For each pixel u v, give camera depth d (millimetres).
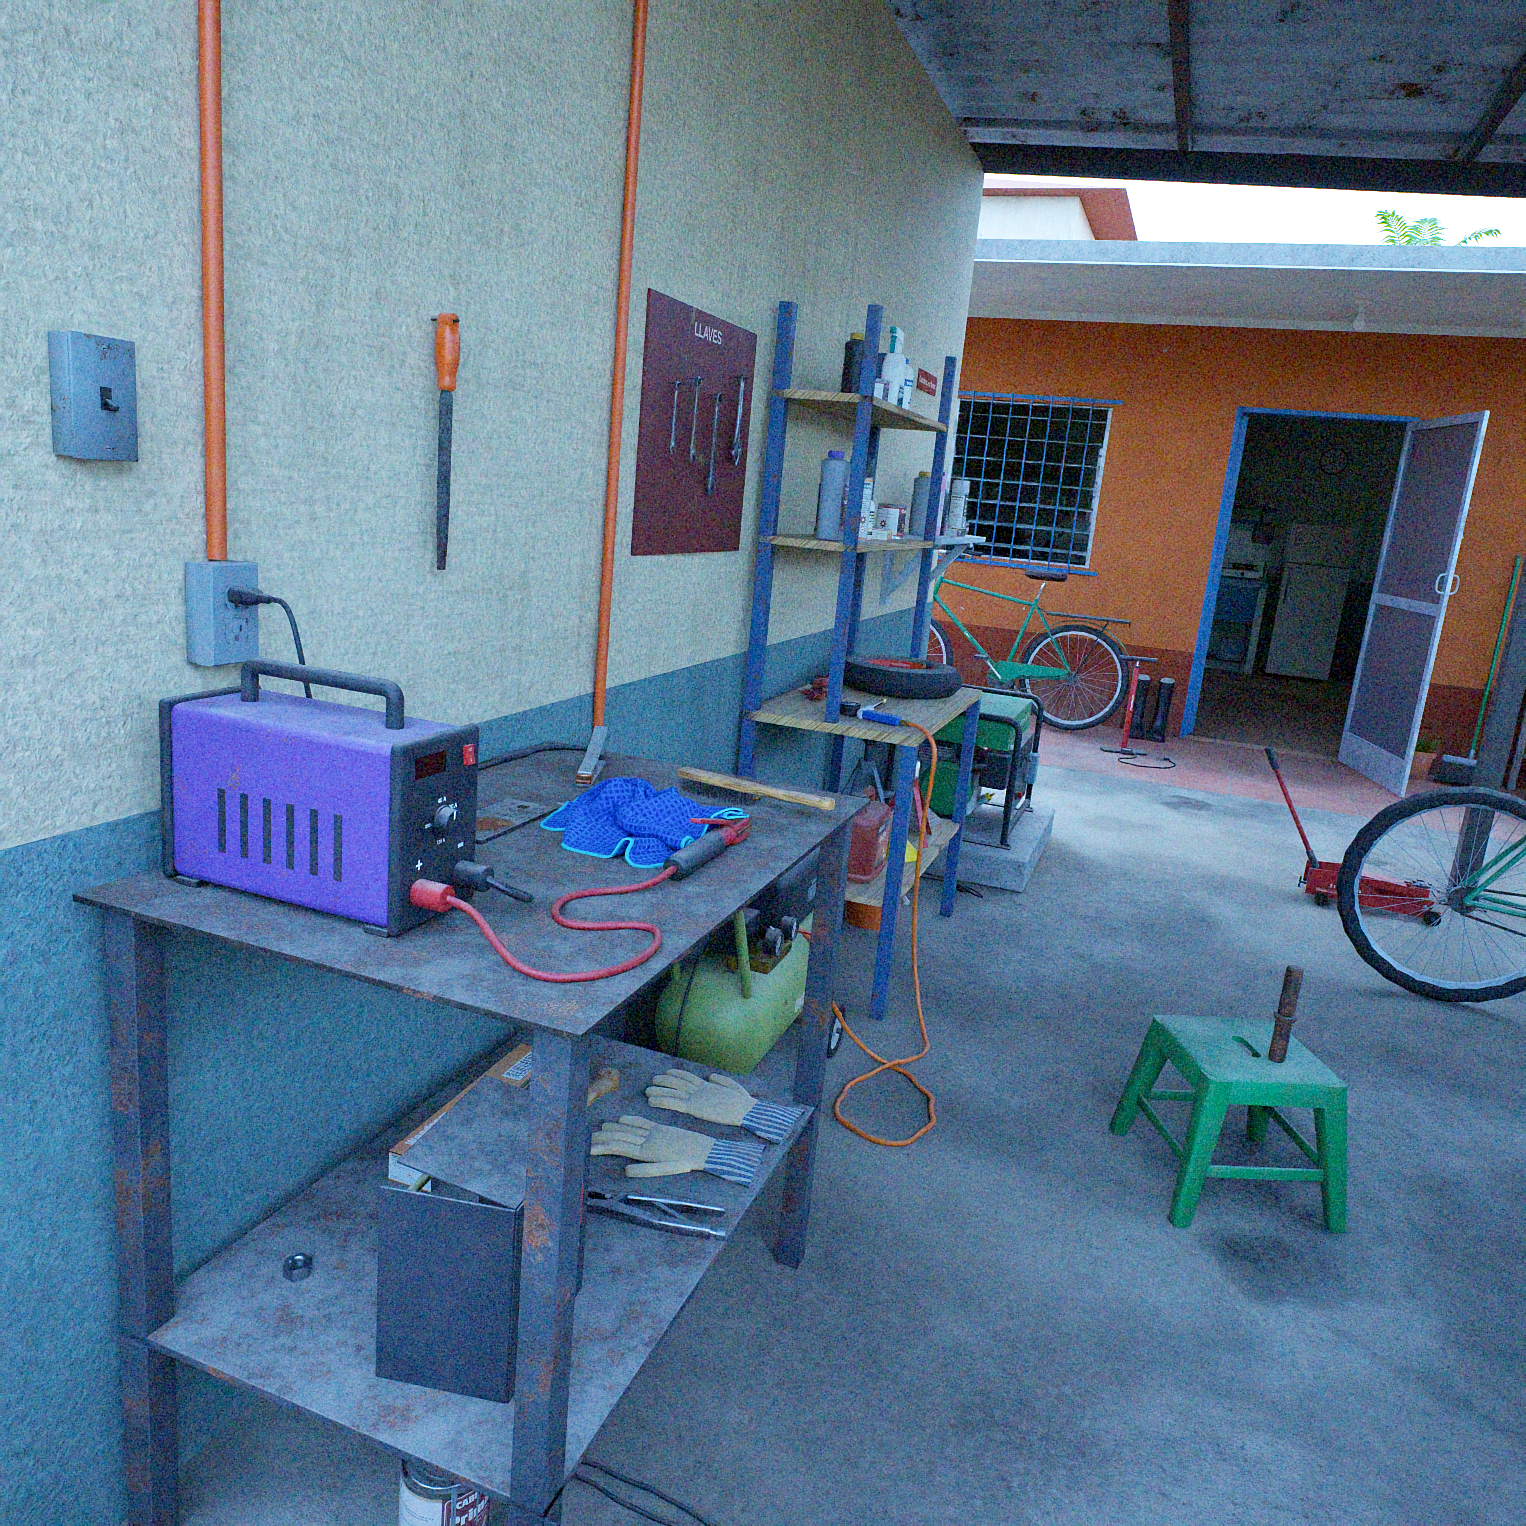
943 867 4143
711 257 2398
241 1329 1327
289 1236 1491
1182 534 7135
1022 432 11901
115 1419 1379
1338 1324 1980
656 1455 1586
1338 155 4369
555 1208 1060
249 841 1188
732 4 2301
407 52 1472
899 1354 1815
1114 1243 2144
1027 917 3827
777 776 3359
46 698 1147
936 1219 2166
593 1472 1549
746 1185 1670
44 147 1056
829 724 2875
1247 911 4095
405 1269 1241
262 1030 1508
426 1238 1228
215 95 1186
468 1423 1227
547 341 1878
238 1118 1492
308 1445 1550
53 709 1156
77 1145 1264
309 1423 1585
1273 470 11139
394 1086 1807
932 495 3547
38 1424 1275
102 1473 1374
